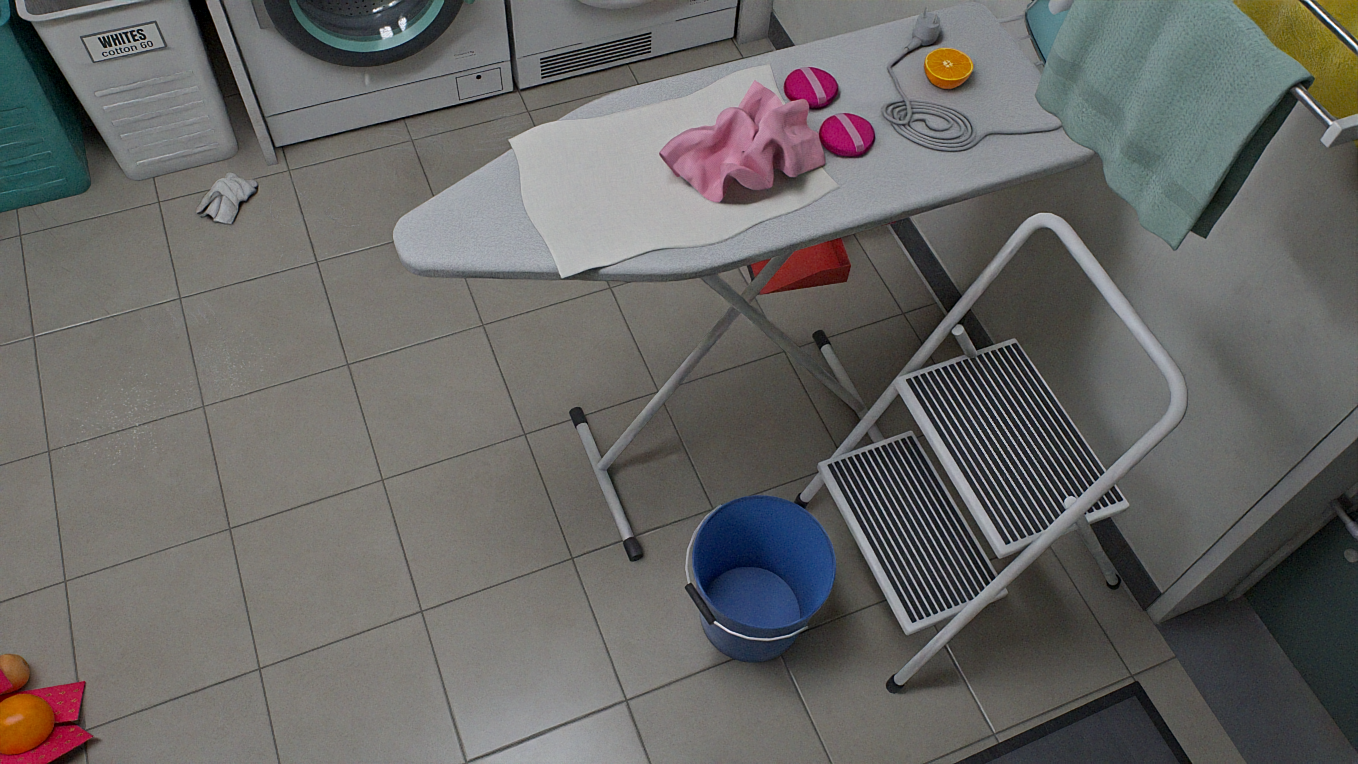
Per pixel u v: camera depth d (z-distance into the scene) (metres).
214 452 2.318
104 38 2.362
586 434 2.349
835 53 1.755
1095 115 1.292
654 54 2.992
